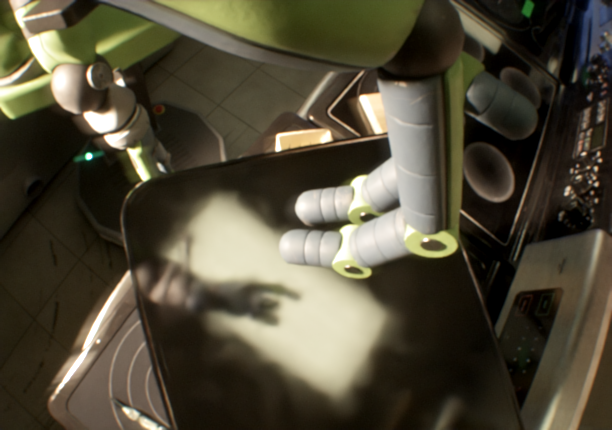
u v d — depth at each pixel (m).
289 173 0.348
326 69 0.060
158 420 0.539
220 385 0.277
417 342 0.325
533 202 0.853
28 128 1.142
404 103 0.067
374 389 0.303
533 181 0.882
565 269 0.537
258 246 0.320
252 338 0.295
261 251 0.319
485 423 0.314
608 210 0.568
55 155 1.391
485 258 0.772
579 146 0.754
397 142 0.078
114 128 0.414
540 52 1.102
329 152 0.365
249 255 0.316
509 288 0.686
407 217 0.102
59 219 1.430
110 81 0.378
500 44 1.047
